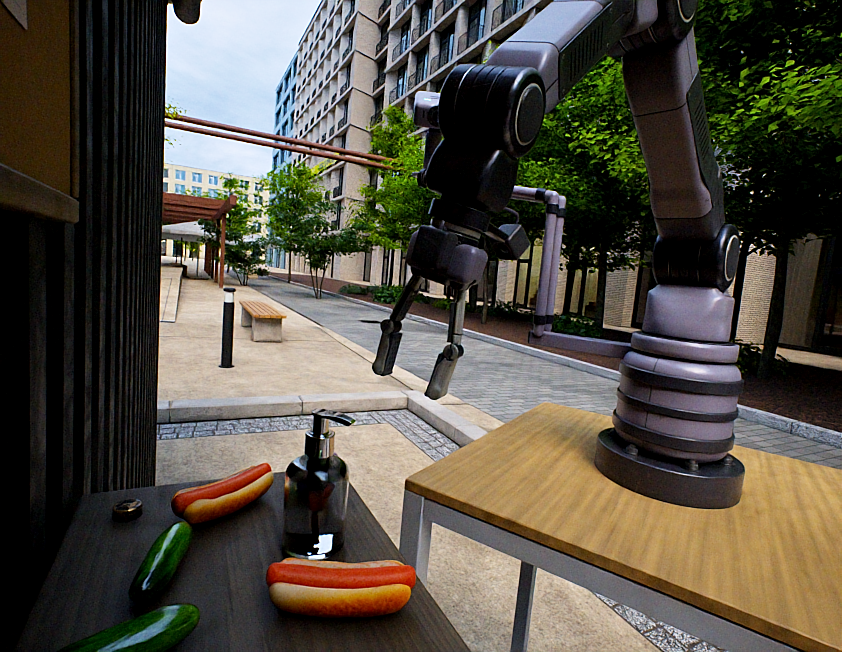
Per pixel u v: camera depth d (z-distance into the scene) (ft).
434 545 7.027
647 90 1.661
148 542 1.547
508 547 1.819
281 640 1.195
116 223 2.533
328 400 12.750
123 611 1.247
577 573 1.672
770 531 1.887
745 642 1.399
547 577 6.488
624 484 2.177
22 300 1.160
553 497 2.019
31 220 1.171
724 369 2.069
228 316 16.889
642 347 2.229
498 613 5.702
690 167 1.814
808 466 2.703
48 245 1.438
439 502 1.984
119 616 1.230
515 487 2.086
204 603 1.298
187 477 8.458
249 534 1.641
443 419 11.985
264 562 1.497
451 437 11.593
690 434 2.073
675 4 1.404
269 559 1.514
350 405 13.059
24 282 1.159
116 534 1.575
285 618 1.269
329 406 12.778
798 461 2.773
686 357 2.078
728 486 2.041
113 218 2.432
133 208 3.345
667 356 2.153
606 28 1.231
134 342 3.768
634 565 1.566
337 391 15.217
